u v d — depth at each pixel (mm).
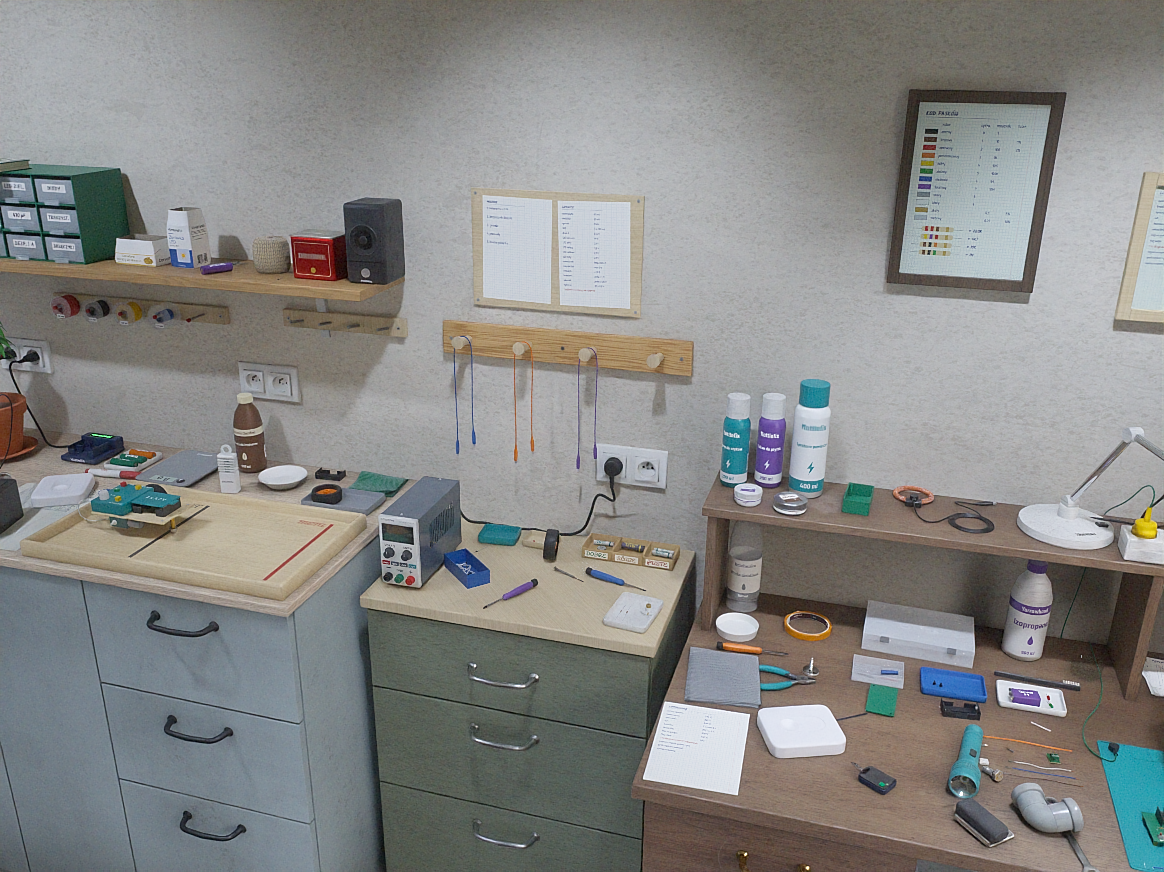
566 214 2033
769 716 1724
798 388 2024
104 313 2412
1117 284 1793
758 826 1587
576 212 2026
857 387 1989
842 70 1805
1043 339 1859
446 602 1999
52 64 2270
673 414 2121
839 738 1670
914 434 1988
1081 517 1832
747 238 1953
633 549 2195
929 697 1820
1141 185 1723
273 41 2099
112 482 2331
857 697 1818
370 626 2045
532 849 2122
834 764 1648
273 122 2161
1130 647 1818
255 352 2373
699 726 1735
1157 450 1588
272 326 2335
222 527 2098
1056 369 1871
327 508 2134
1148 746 1697
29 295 2511
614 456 2175
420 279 2185
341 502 2234
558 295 2097
